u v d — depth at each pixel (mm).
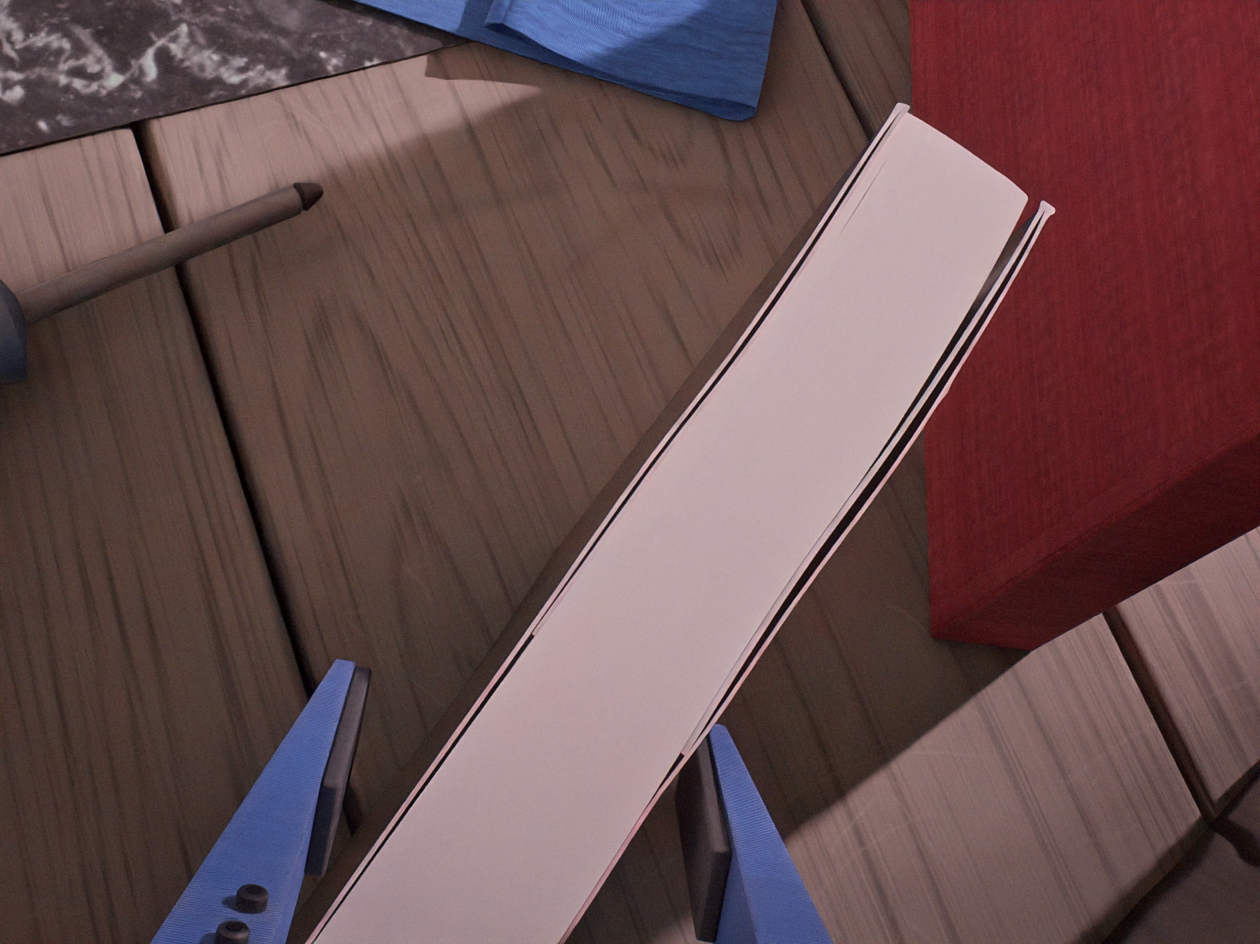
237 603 399
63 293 403
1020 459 400
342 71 467
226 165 449
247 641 396
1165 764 429
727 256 469
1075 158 398
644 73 482
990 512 410
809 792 407
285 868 161
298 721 194
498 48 480
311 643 399
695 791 201
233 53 463
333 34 472
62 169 439
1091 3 404
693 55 486
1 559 392
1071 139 402
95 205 436
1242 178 330
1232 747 436
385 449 423
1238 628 451
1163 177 359
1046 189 410
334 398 426
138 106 449
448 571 413
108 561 397
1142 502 345
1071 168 399
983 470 417
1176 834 422
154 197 456
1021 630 421
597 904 386
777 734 412
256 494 414
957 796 414
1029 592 396
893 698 422
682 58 486
